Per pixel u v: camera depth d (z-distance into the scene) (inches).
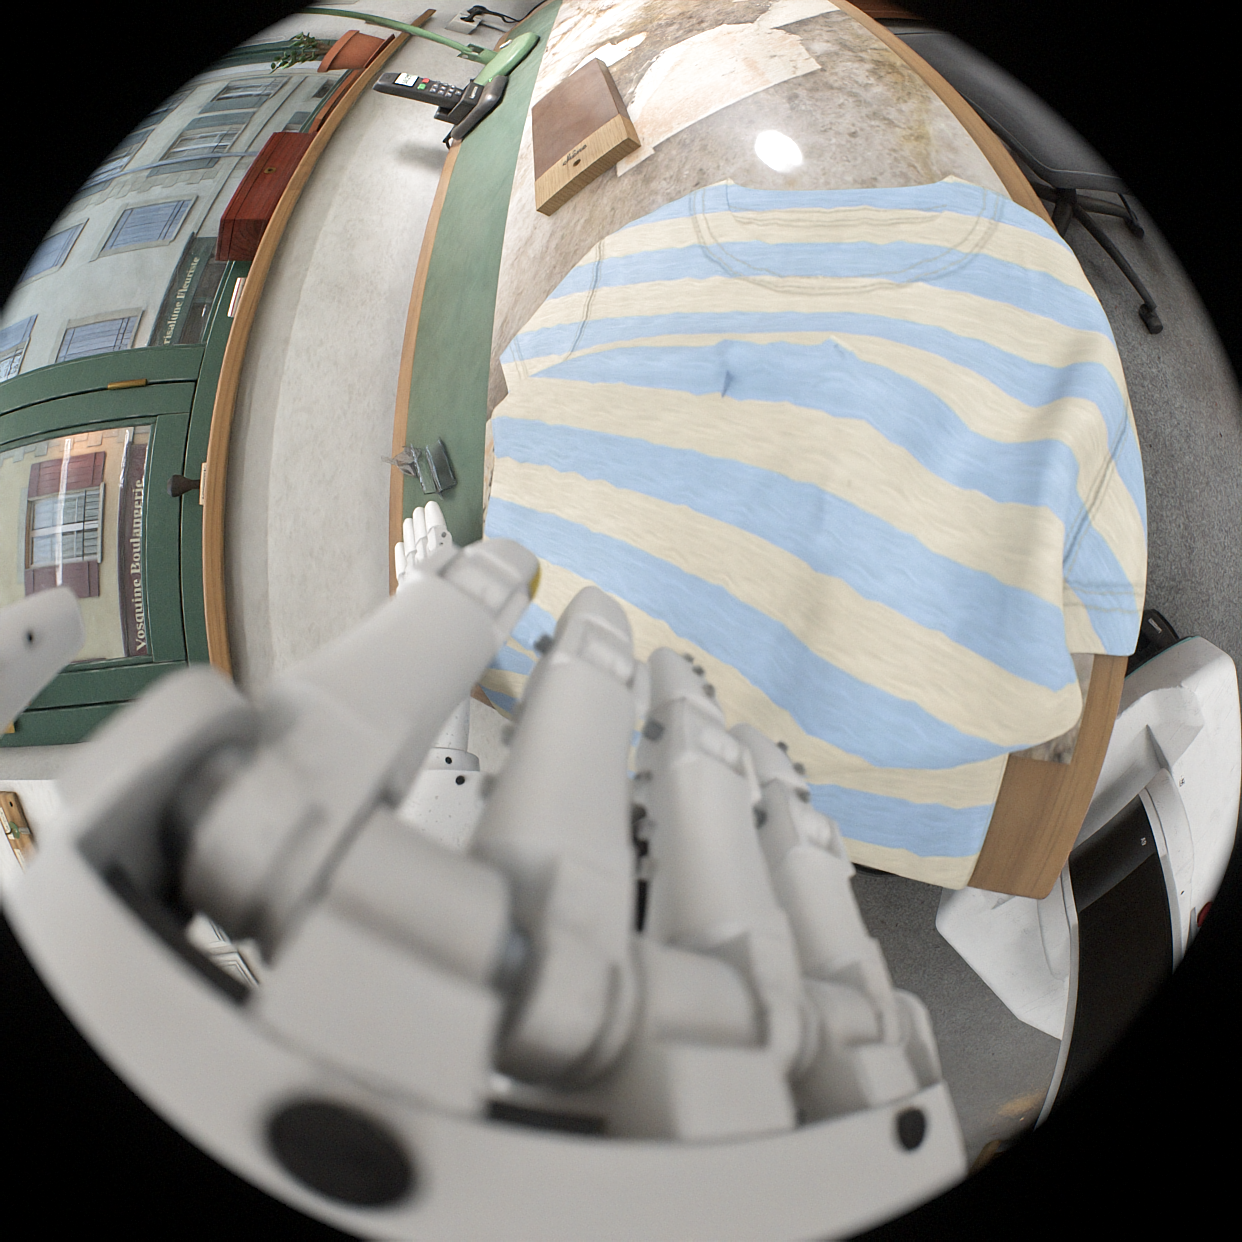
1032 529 2.94
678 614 6.37
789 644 5.01
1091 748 3.16
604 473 7.31
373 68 9.42
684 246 6.76
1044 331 2.94
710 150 5.87
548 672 2.25
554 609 8.01
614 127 6.88
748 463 5.32
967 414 3.68
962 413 3.69
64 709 10.67
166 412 14.30
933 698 3.96
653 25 5.16
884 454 3.90
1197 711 5.46
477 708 24.71
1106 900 5.78
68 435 9.63
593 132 7.40
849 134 3.81
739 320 6.05
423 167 16.56
